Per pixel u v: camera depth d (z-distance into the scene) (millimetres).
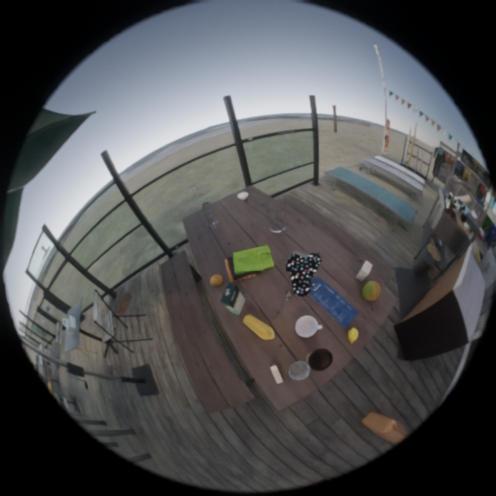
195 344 863
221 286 807
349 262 732
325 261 776
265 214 1143
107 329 943
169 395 818
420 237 1347
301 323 586
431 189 2042
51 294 792
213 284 799
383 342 814
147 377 937
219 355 795
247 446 395
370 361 752
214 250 998
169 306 1100
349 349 445
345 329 514
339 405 562
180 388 894
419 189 1613
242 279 813
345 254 772
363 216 1924
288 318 624
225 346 1203
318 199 2387
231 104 1179
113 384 739
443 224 633
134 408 567
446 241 626
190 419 628
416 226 1498
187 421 604
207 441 426
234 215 1212
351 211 2047
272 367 435
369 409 382
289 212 1108
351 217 1963
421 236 1349
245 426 590
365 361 775
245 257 875
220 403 548
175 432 456
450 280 348
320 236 899
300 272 729
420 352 392
